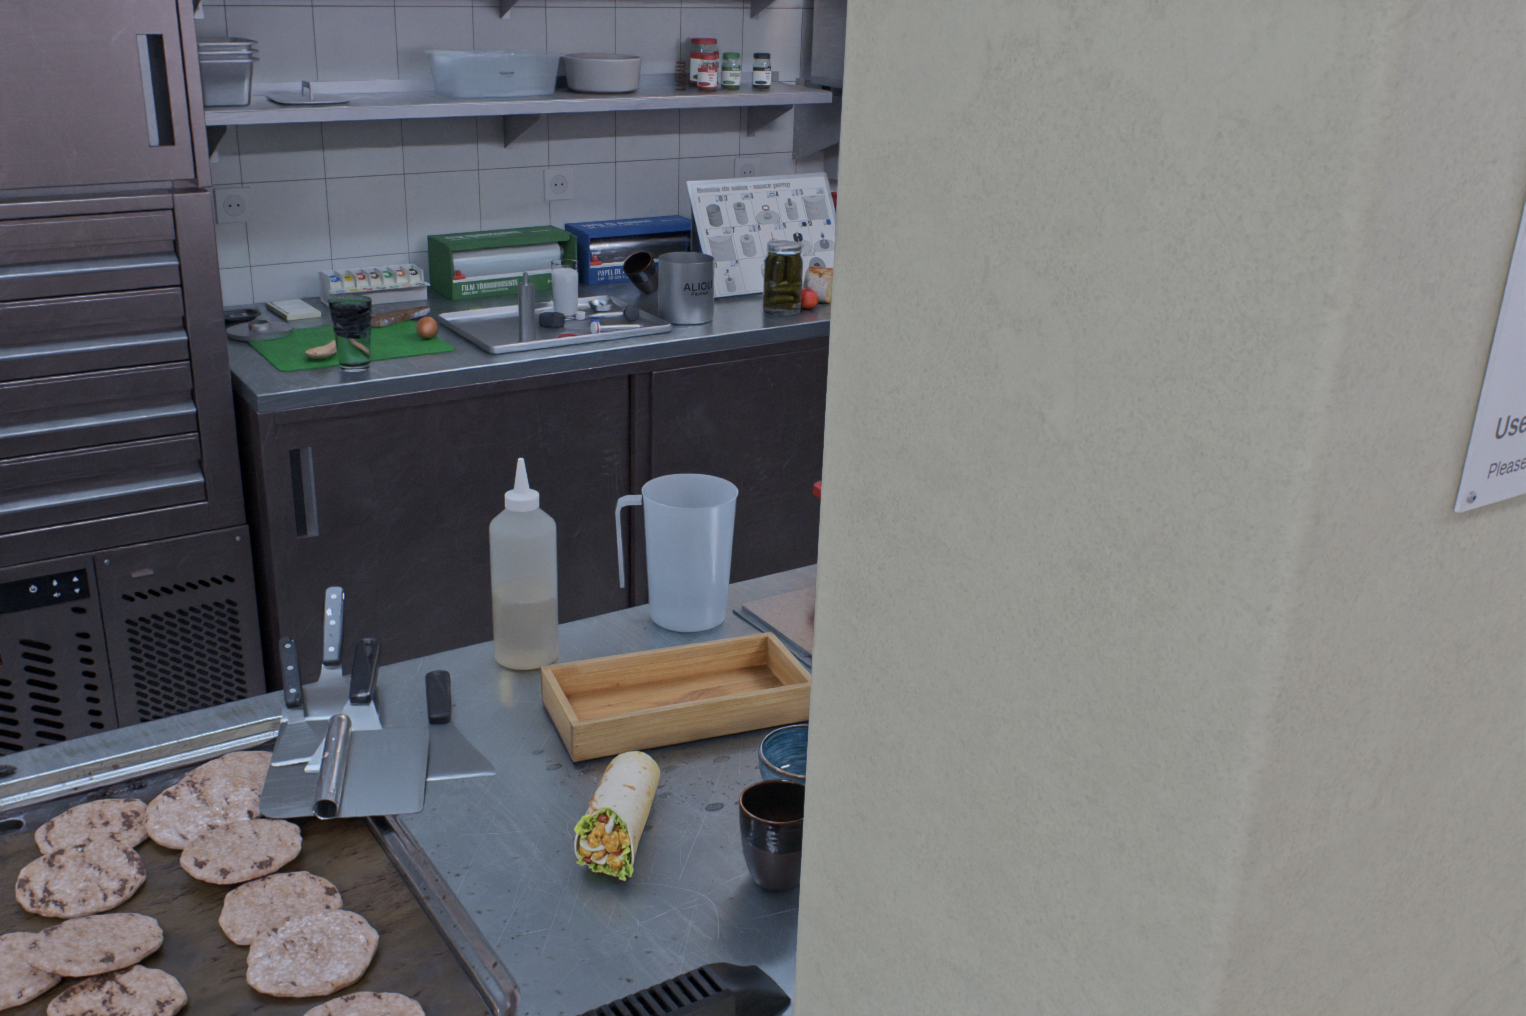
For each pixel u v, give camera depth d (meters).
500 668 1.862
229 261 3.478
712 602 1.962
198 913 1.423
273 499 2.955
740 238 3.787
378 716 1.736
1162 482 0.762
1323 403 0.674
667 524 1.905
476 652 1.900
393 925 1.417
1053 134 0.784
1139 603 0.791
